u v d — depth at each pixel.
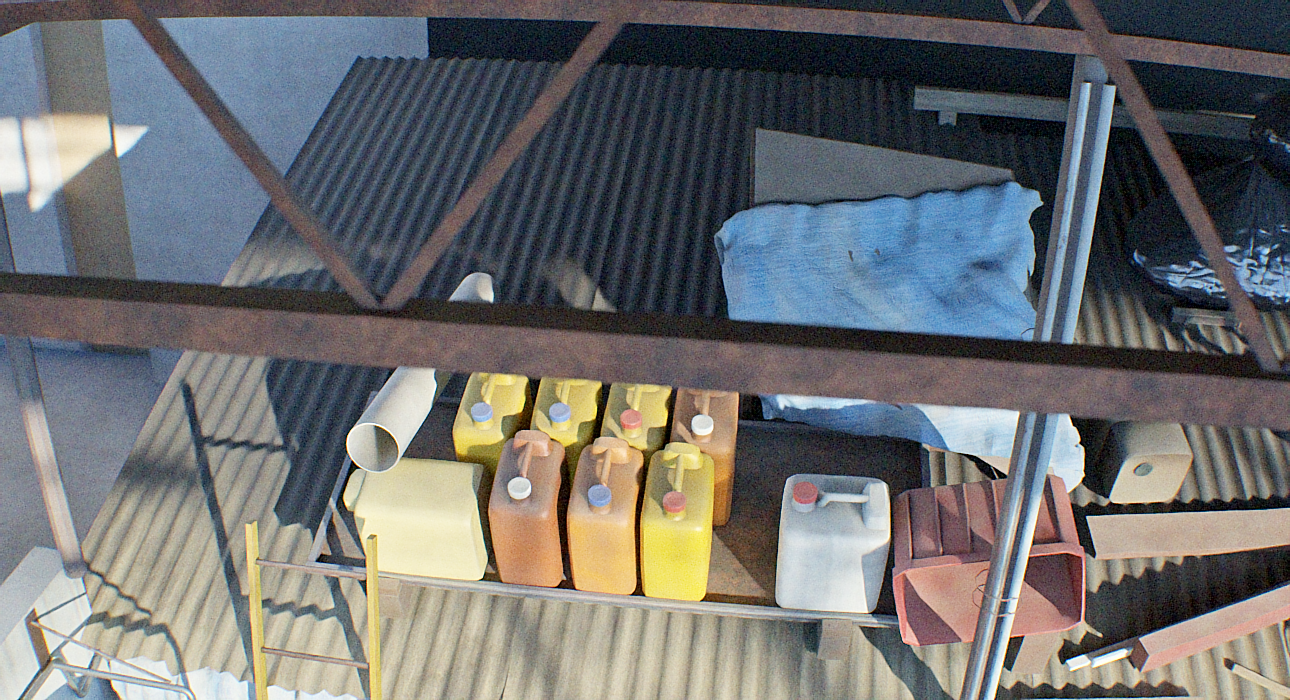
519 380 3.666
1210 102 6.929
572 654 3.515
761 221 3.900
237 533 3.834
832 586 3.353
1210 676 3.390
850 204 3.908
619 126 5.578
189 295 1.146
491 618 3.608
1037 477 2.817
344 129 5.610
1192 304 4.638
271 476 4.034
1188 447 3.755
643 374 1.103
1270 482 3.950
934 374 1.070
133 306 1.134
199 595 3.662
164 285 1.166
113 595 3.655
